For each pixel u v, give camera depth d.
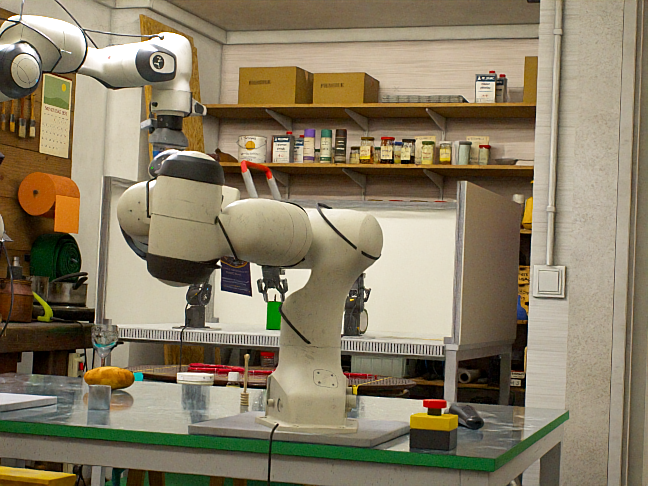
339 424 2.273
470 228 5.086
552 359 3.341
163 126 3.017
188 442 2.269
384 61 7.669
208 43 7.808
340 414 2.276
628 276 3.318
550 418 2.883
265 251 2.159
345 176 7.712
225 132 7.971
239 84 7.542
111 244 5.578
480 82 7.075
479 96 7.072
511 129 7.409
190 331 5.297
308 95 7.582
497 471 2.207
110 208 5.497
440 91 7.552
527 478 3.347
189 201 2.102
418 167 7.106
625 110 3.312
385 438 2.281
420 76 7.594
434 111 7.284
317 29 7.770
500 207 5.631
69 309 5.787
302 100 7.505
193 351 7.079
